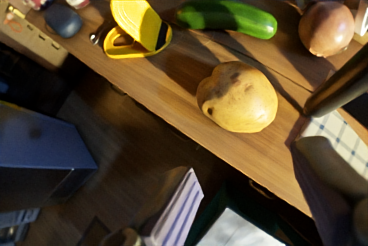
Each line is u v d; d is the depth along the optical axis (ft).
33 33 3.054
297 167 0.171
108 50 0.960
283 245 0.998
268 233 1.068
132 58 0.915
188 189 0.204
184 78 0.823
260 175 0.658
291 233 1.974
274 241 1.020
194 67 0.826
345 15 0.498
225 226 1.117
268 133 0.690
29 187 2.560
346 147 0.597
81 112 4.537
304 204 0.592
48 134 3.198
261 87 0.524
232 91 0.525
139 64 0.895
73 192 3.908
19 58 6.168
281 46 0.765
